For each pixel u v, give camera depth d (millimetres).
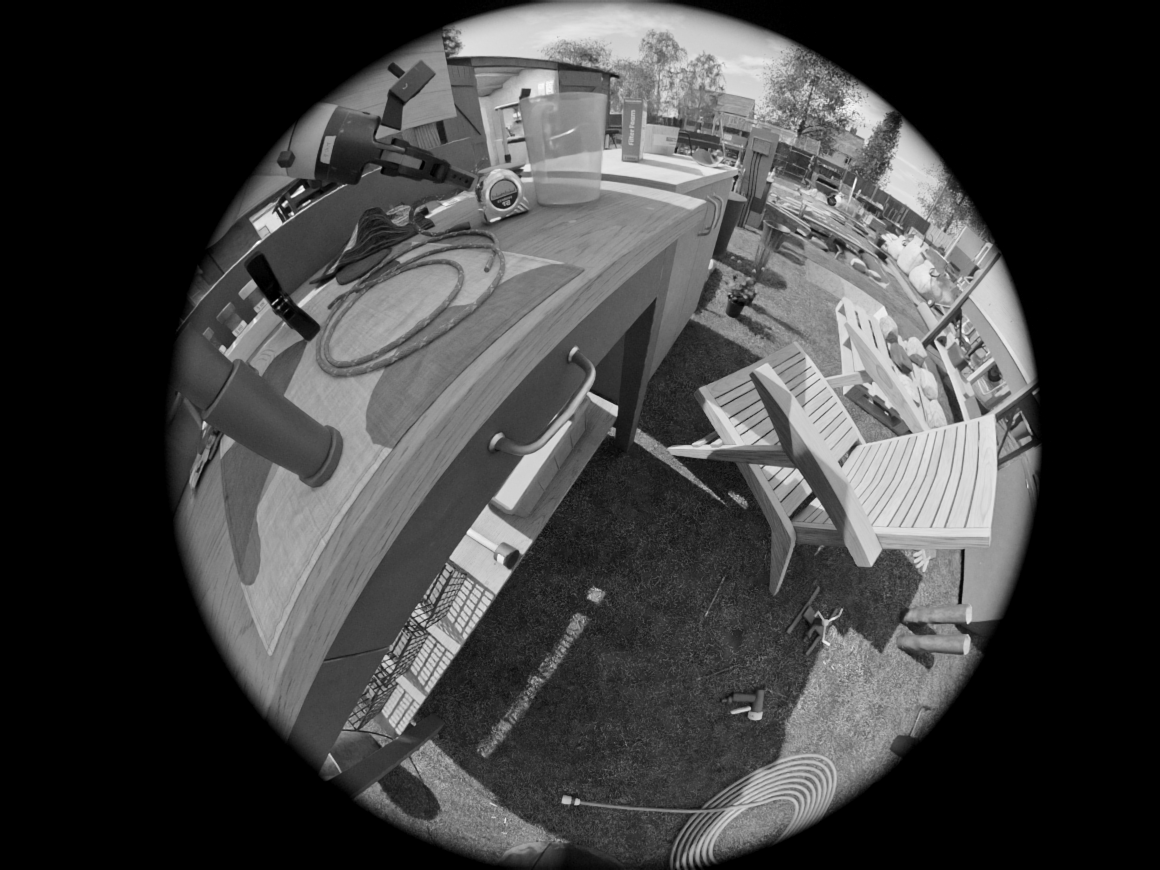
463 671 679
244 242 2549
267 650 55
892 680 518
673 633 766
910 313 1987
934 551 754
